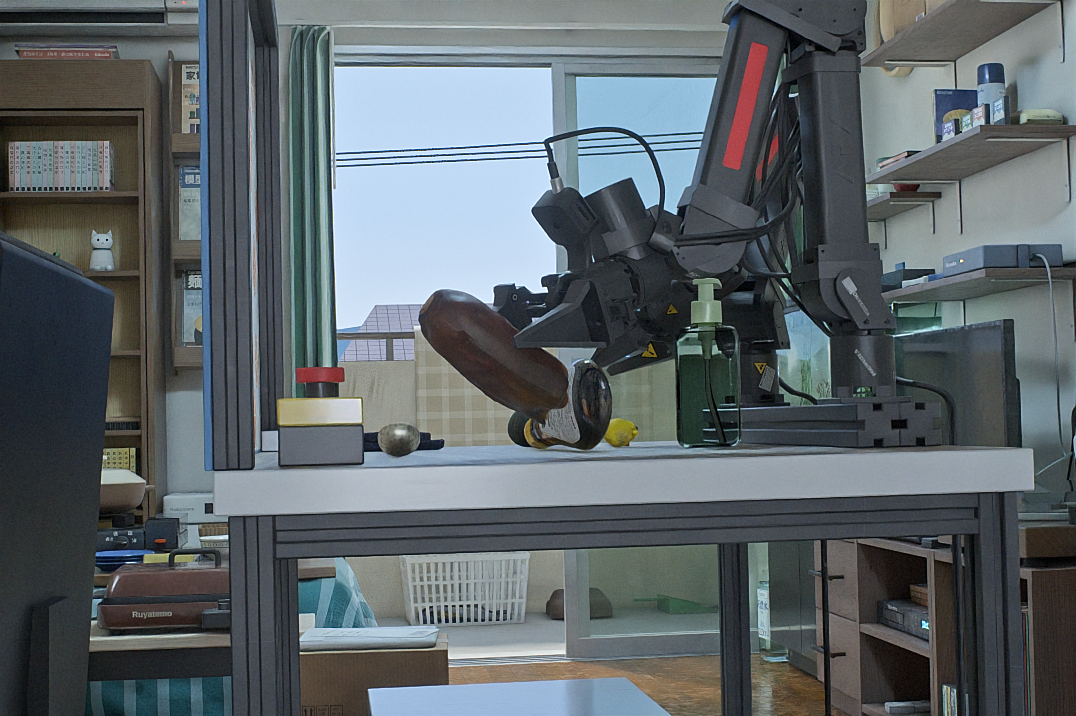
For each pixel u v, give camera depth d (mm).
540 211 1406
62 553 1240
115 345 4534
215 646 2907
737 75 1462
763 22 1467
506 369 1331
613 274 1418
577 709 1686
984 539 1249
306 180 4660
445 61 4909
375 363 6210
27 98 4376
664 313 1785
